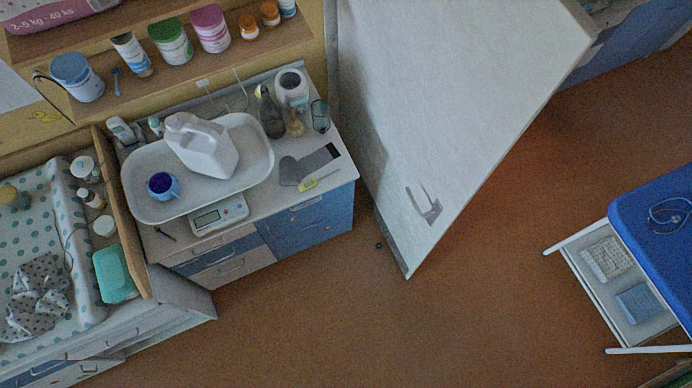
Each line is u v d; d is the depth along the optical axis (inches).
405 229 81.33
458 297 97.00
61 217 64.99
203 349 93.26
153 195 63.49
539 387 90.22
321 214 81.26
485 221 103.46
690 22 109.53
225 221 65.19
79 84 51.83
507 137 37.04
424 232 70.68
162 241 65.65
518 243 101.46
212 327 94.90
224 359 92.50
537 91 31.10
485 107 38.43
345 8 63.50
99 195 65.66
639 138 111.41
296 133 71.69
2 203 63.04
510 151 110.22
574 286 97.77
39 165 70.39
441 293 97.34
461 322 95.04
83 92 53.11
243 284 98.28
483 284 98.03
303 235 88.05
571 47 26.56
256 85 75.84
